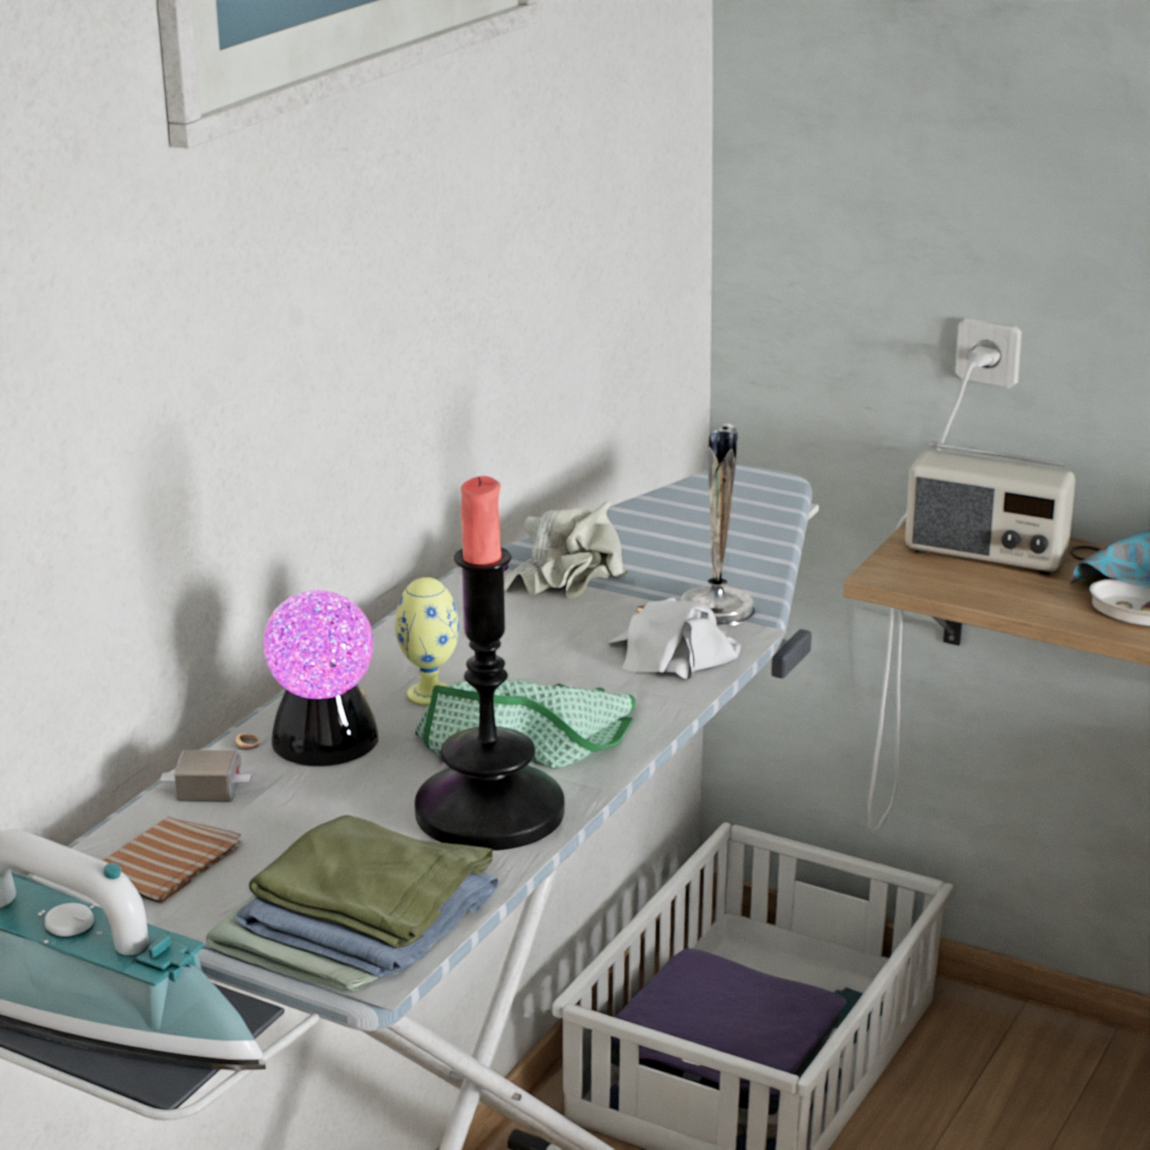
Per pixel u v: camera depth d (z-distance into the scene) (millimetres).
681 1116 2777
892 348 2739
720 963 2944
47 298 1764
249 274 1988
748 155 2722
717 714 3168
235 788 1954
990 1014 3048
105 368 1850
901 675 2961
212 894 1812
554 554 2321
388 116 2110
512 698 1942
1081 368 2604
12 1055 1664
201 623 2066
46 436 1809
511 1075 2906
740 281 2816
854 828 3124
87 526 1885
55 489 1836
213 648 2093
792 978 3148
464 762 1844
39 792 1923
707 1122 2756
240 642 2129
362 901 1741
